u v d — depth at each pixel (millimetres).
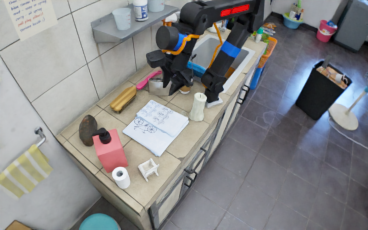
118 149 567
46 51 556
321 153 1533
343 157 1481
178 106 825
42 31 512
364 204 1185
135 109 826
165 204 926
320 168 1445
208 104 808
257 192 1383
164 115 779
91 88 791
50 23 518
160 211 929
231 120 1495
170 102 842
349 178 1348
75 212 1177
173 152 691
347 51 2651
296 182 1397
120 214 1257
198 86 897
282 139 1660
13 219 758
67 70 655
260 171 1488
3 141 578
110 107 804
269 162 1530
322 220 1180
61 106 710
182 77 570
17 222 770
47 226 997
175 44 486
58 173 881
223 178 1478
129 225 1209
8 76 502
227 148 1643
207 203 1366
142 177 638
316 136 1650
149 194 601
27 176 642
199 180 1482
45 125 698
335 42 2770
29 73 545
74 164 949
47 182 846
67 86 689
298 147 1594
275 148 1608
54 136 752
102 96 869
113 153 573
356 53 2627
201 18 458
